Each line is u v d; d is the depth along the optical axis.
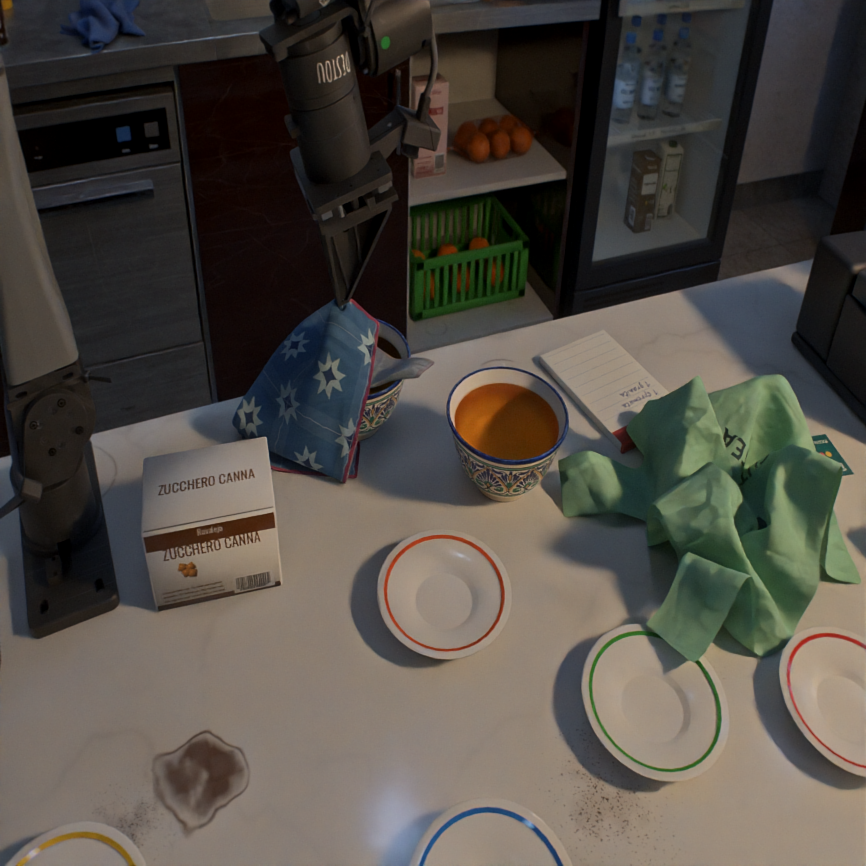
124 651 0.639
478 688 0.630
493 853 0.534
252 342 2.159
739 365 0.936
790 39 3.096
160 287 2.004
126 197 1.833
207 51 1.746
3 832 0.535
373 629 0.664
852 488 0.800
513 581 0.704
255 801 0.560
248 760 0.581
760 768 0.590
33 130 1.716
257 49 1.786
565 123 2.296
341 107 0.647
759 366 0.937
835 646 0.651
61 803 0.552
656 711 0.614
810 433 0.857
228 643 0.649
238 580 0.673
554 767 0.586
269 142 1.922
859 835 0.555
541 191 2.500
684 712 0.614
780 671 0.628
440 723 0.608
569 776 0.582
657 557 0.729
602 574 0.713
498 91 2.676
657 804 0.569
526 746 0.597
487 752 0.593
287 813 0.555
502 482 0.728
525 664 0.646
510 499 0.767
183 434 0.818
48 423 0.626
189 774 0.571
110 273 1.936
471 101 2.679
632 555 0.729
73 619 0.650
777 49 3.095
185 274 2.014
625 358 0.922
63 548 0.700
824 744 0.587
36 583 0.667
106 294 1.956
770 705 0.627
